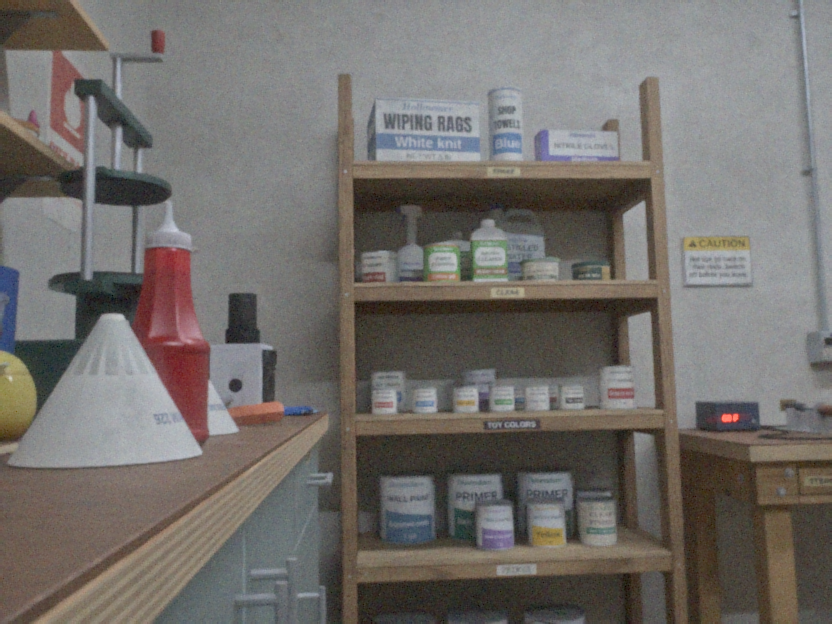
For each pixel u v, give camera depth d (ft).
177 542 1.008
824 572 7.805
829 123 8.324
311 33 8.016
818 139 8.296
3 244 4.692
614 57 8.228
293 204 7.814
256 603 1.773
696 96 8.248
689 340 7.959
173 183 7.749
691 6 8.353
